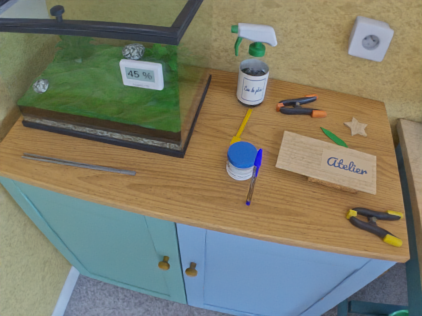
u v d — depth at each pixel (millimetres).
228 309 1012
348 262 551
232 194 572
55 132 648
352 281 621
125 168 600
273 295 804
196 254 662
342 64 711
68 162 600
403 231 526
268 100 732
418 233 581
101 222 664
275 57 742
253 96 683
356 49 631
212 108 709
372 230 517
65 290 1106
